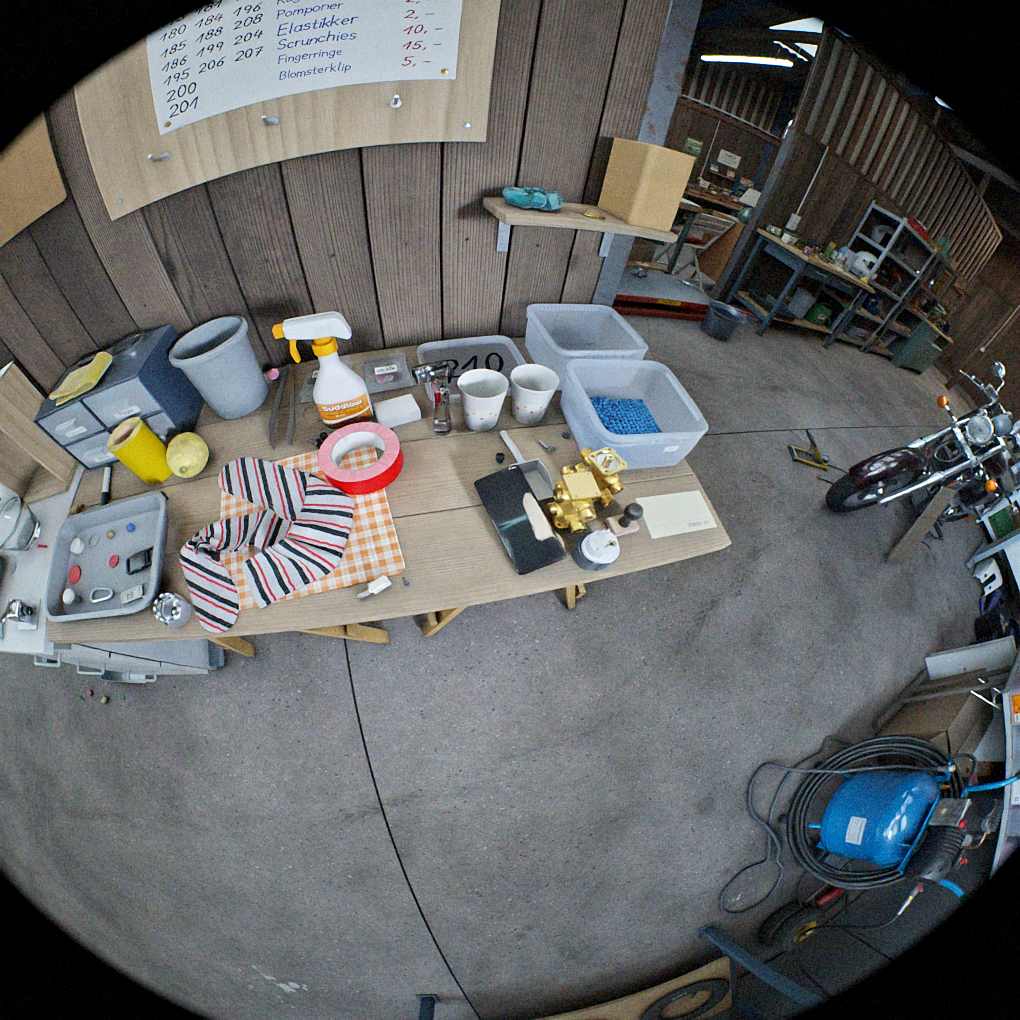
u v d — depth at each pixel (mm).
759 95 1957
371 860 722
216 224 351
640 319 2256
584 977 443
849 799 596
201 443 491
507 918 628
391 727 973
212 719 892
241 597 422
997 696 393
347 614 430
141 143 149
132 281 361
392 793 860
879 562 1400
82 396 359
